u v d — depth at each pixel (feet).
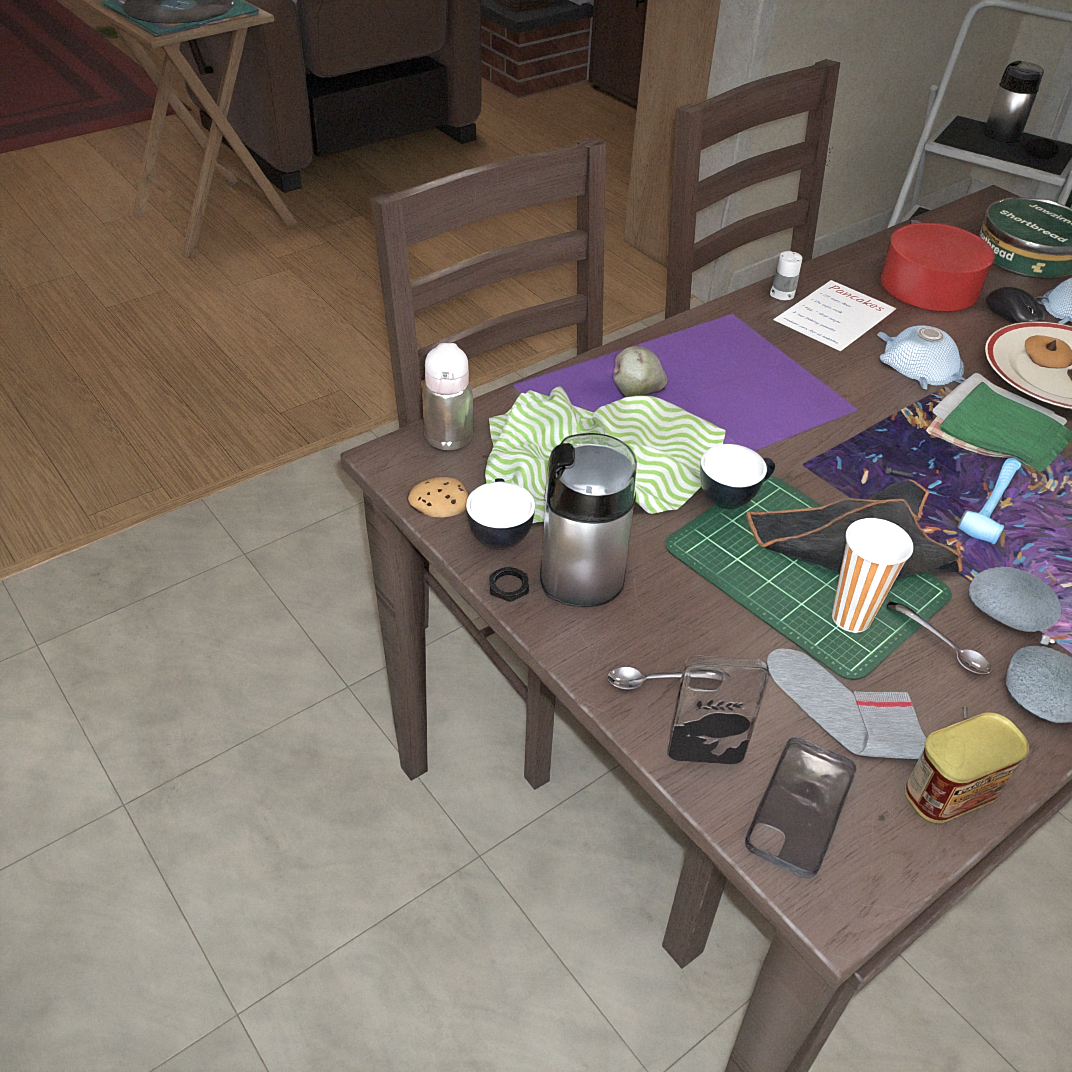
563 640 3.982
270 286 10.361
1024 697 3.790
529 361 9.577
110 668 6.896
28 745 6.448
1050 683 3.811
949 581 4.282
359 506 8.109
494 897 5.844
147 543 7.738
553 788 6.362
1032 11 9.099
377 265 10.725
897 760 3.644
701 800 3.501
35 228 11.018
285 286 10.371
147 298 10.125
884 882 3.311
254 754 6.459
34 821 6.079
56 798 6.191
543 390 5.124
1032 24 10.871
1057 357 5.399
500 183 5.482
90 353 9.437
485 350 5.997
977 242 5.871
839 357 5.425
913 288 5.756
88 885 5.809
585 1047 5.286
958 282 5.661
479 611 4.164
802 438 4.927
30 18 15.393
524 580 4.163
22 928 5.621
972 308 5.821
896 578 4.236
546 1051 5.265
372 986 5.467
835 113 9.931
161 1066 5.150
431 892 5.852
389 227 5.148
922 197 11.685
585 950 5.646
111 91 13.591
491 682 6.926
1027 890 5.991
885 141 10.692
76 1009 5.330
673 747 3.553
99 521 7.886
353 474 4.694
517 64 13.684
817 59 9.333
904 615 4.126
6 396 8.942
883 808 3.504
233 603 7.344
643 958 5.625
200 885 5.833
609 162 12.660
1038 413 5.068
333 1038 5.273
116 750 6.444
